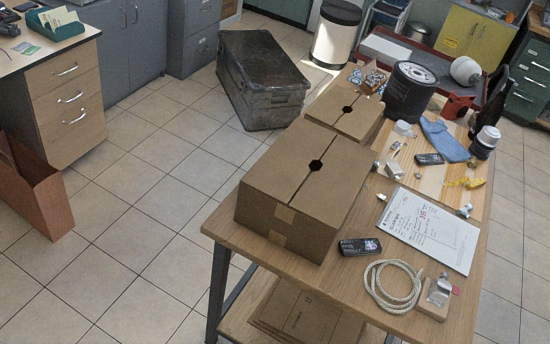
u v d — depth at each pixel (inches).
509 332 74.07
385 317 36.64
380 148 55.35
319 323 60.15
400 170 50.84
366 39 79.48
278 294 62.60
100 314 62.77
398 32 148.23
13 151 70.94
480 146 57.14
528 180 113.31
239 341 56.70
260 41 113.35
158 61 108.73
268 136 104.67
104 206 78.81
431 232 45.27
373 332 61.41
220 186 88.91
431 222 46.45
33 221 70.08
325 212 36.73
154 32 101.03
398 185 50.65
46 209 64.84
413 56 83.00
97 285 66.37
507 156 120.42
